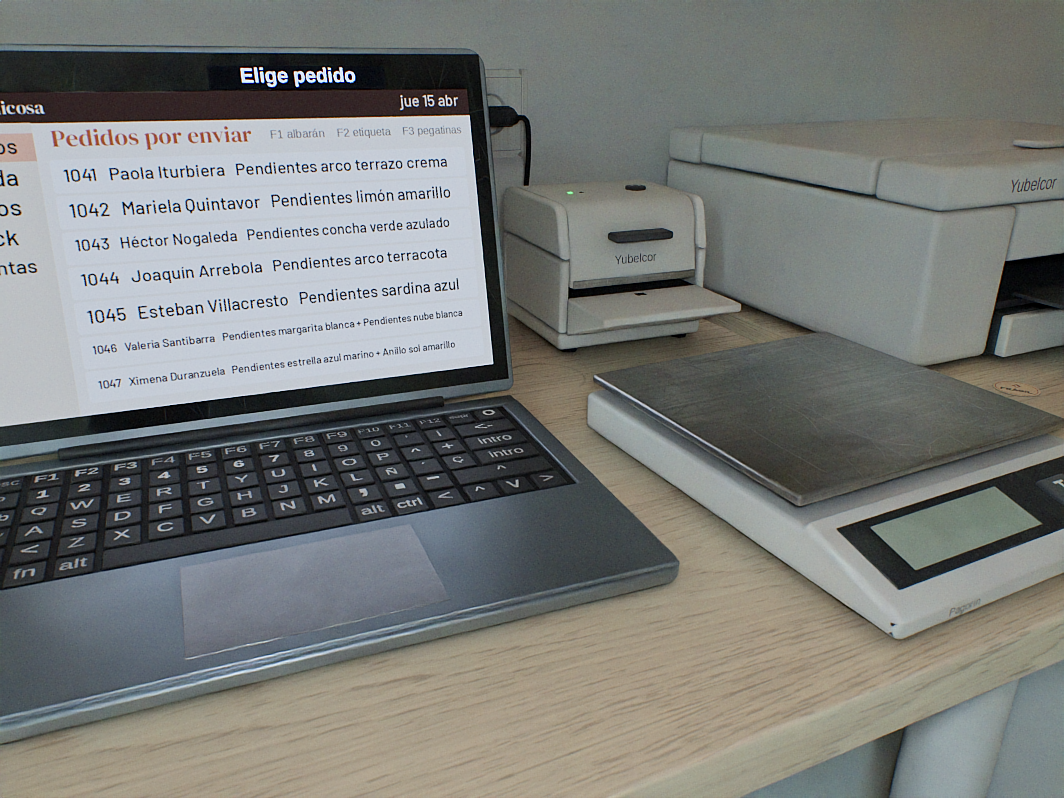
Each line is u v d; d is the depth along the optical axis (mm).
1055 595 389
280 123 503
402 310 540
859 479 405
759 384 516
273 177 504
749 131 826
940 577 369
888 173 631
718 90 976
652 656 348
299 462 481
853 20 1023
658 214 679
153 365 492
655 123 955
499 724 312
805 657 348
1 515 424
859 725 334
